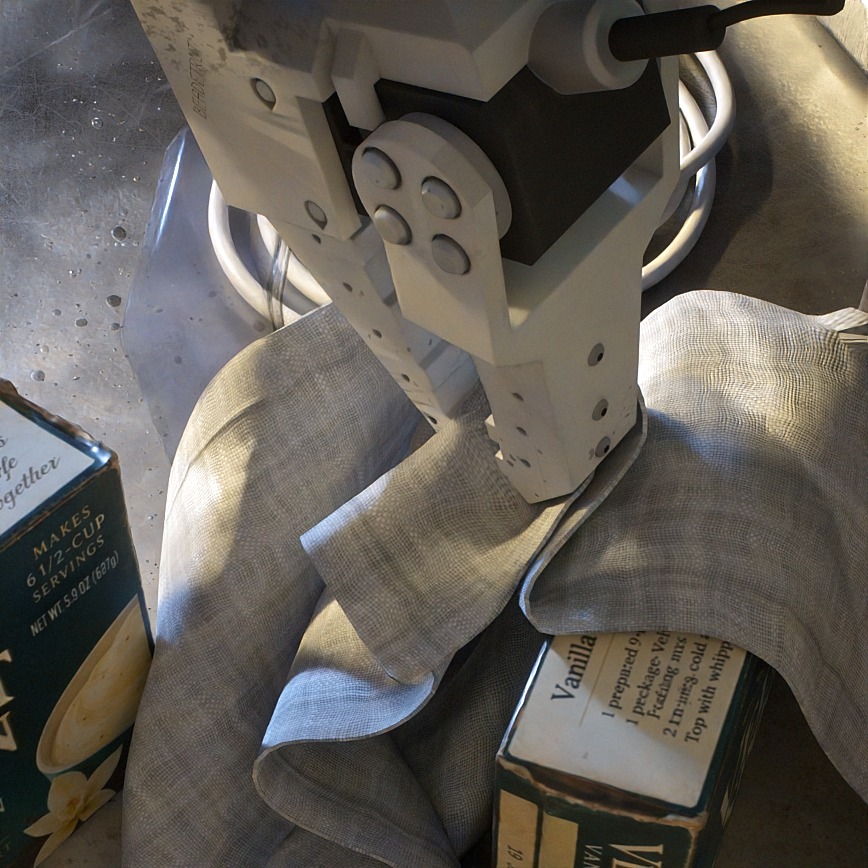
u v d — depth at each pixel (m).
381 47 0.222
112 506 0.309
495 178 0.222
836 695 0.297
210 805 0.347
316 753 0.325
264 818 0.355
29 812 0.342
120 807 0.367
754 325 0.314
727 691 0.274
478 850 0.361
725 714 0.271
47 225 0.466
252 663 0.340
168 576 0.341
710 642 0.279
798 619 0.285
